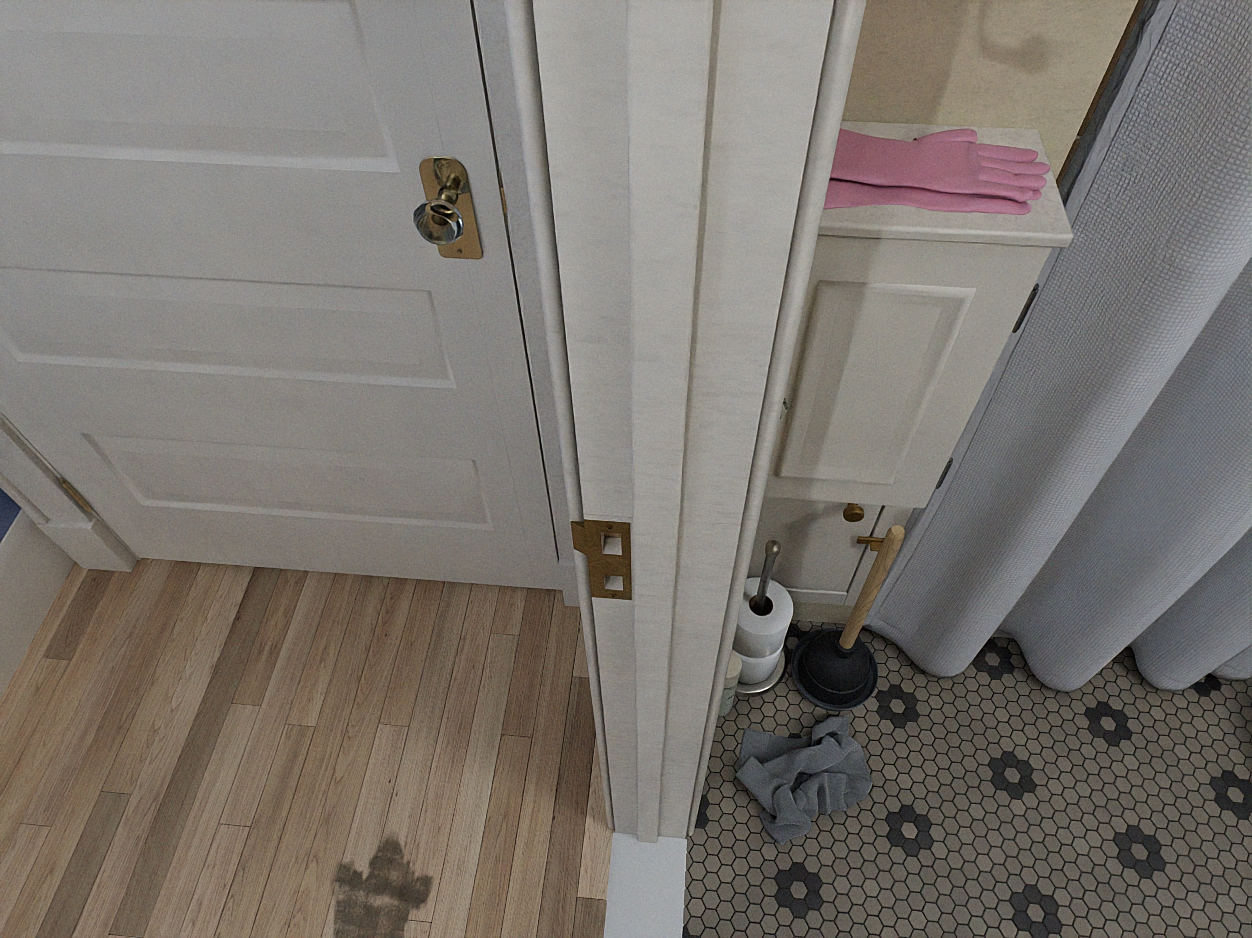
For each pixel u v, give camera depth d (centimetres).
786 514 136.6
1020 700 158.9
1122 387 95.9
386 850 144.4
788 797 143.9
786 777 146.6
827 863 142.7
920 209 74.4
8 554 161.0
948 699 159.1
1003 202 74.0
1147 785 149.6
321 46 83.8
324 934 137.1
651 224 41.1
